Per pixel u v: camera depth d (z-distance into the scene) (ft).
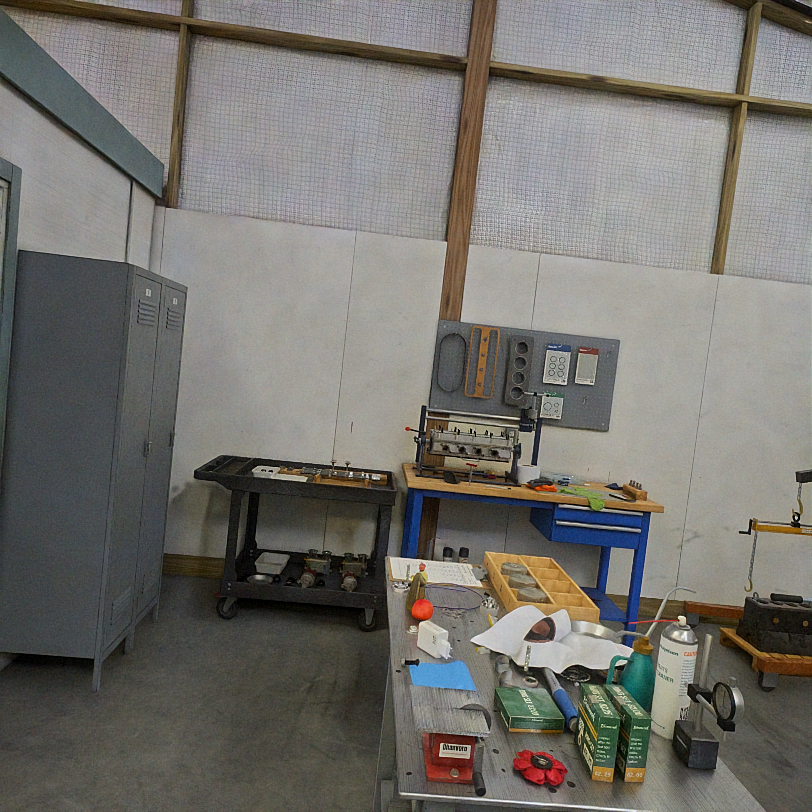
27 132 8.468
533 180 13.997
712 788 3.524
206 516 13.701
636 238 14.190
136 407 9.251
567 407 13.892
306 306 13.533
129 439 9.113
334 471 12.785
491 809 3.420
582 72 13.915
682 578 14.336
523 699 4.062
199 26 13.147
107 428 8.710
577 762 3.617
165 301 9.953
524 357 13.618
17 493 8.703
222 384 13.544
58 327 8.595
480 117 13.481
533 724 3.867
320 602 11.646
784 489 14.328
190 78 13.545
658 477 14.162
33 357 8.602
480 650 4.881
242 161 13.633
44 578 8.793
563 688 4.474
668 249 14.285
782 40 14.132
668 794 3.425
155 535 10.775
